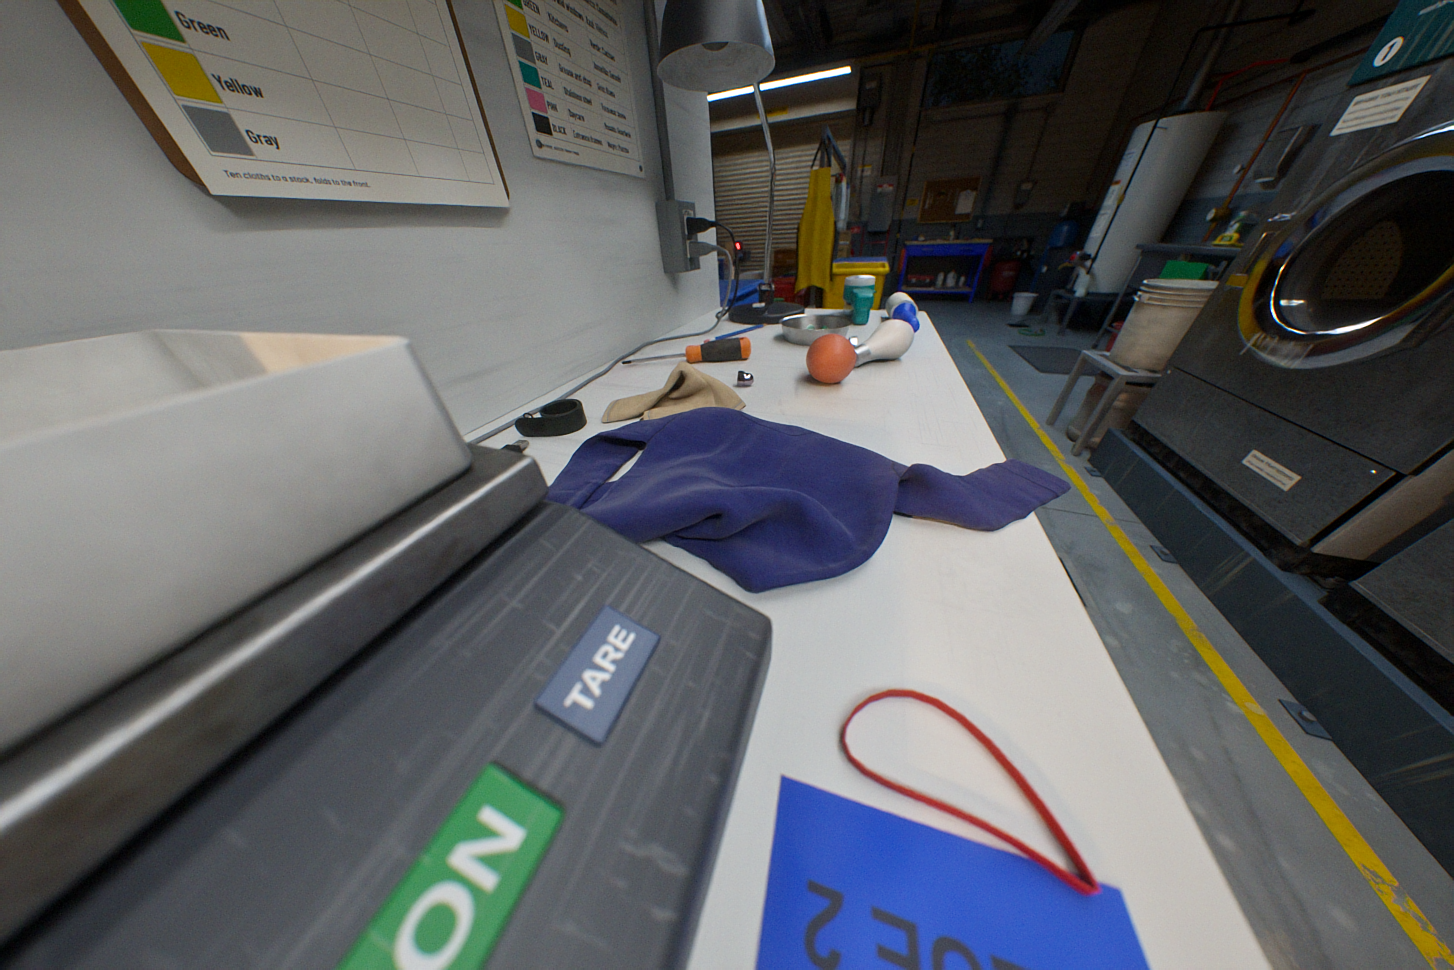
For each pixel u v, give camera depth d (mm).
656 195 600
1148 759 116
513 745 82
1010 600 171
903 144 5133
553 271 431
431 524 95
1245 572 980
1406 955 521
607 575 121
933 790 114
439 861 64
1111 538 1304
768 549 198
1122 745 120
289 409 73
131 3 159
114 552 56
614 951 65
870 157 5350
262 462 71
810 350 408
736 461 276
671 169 592
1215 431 1151
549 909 66
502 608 103
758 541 203
